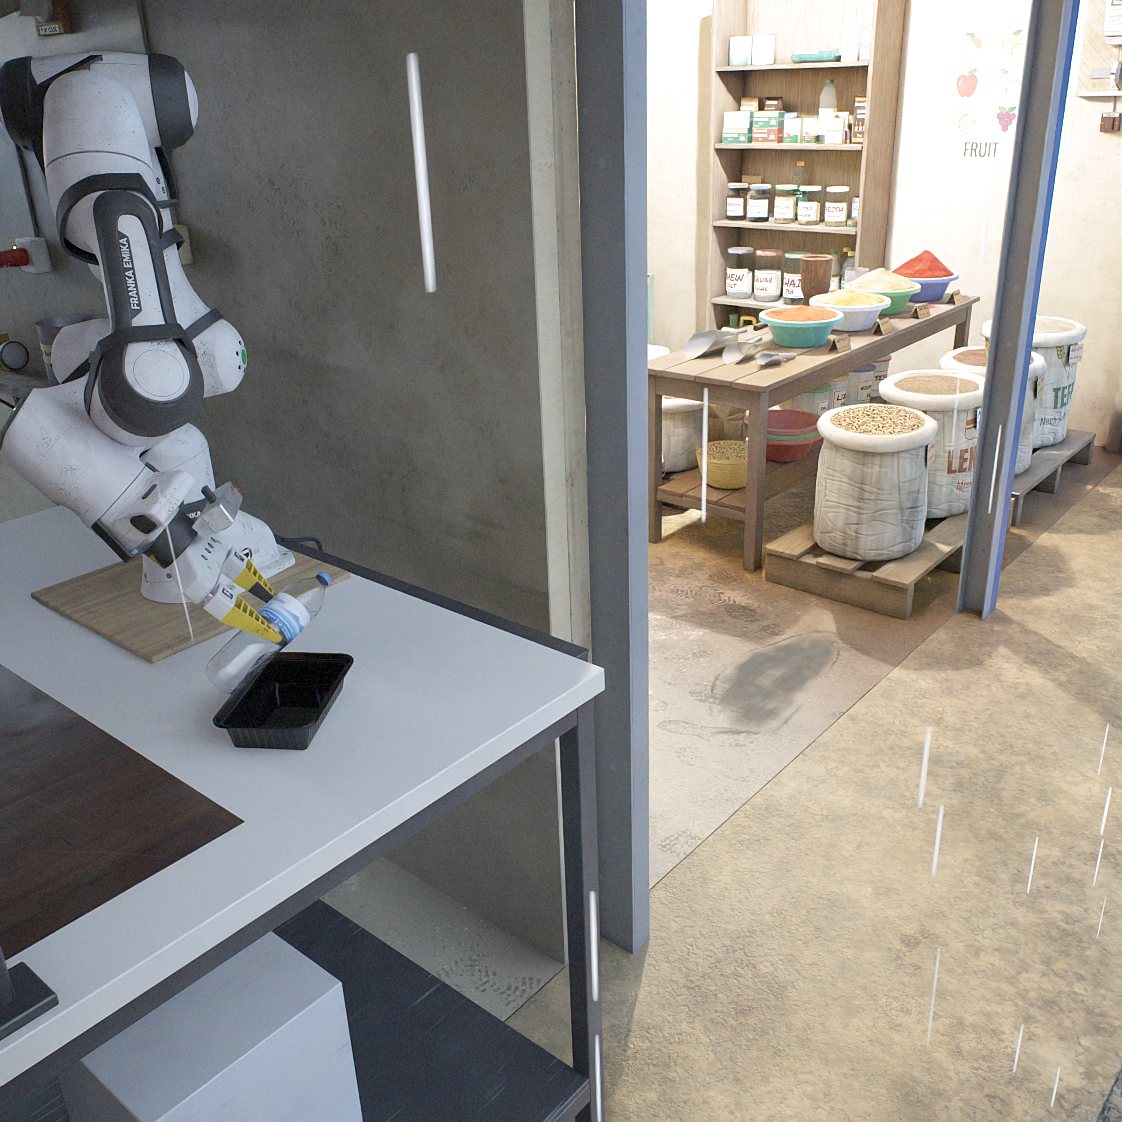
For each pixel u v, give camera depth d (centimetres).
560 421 172.2
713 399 365.1
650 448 388.7
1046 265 477.4
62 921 97.5
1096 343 474.7
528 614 185.4
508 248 161.2
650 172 590.8
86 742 124.4
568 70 154.7
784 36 517.6
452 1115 156.2
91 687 136.1
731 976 208.8
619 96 152.6
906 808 254.4
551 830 201.2
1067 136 455.5
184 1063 129.5
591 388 173.6
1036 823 247.9
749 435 359.9
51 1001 88.0
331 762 119.3
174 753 121.9
